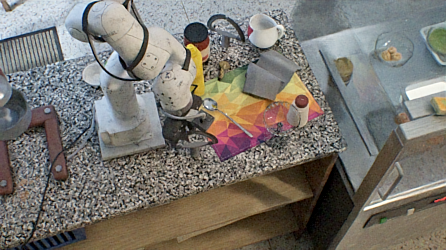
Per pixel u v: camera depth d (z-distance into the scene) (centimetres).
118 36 119.0
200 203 199.7
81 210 152.8
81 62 176.2
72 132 164.3
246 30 183.1
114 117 153.9
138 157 160.7
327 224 210.8
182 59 131.7
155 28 127.8
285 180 204.4
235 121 165.1
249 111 168.3
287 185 203.5
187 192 155.9
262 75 168.4
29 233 149.6
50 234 150.8
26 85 171.8
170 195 155.3
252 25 179.5
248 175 158.7
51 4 308.9
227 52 178.8
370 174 157.9
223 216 197.5
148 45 123.3
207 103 169.2
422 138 133.9
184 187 156.5
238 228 234.8
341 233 197.4
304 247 245.6
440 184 179.4
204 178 157.9
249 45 180.2
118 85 139.5
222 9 309.0
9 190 153.2
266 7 310.1
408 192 175.9
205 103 169.1
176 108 134.4
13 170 158.2
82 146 161.2
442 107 132.2
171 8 308.8
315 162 189.9
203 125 137.4
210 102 169.3
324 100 170.7
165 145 162.7
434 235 249.0
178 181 157.3
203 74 174.6
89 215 152.2
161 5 309.7
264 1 312.1
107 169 158.8
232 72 175.0
